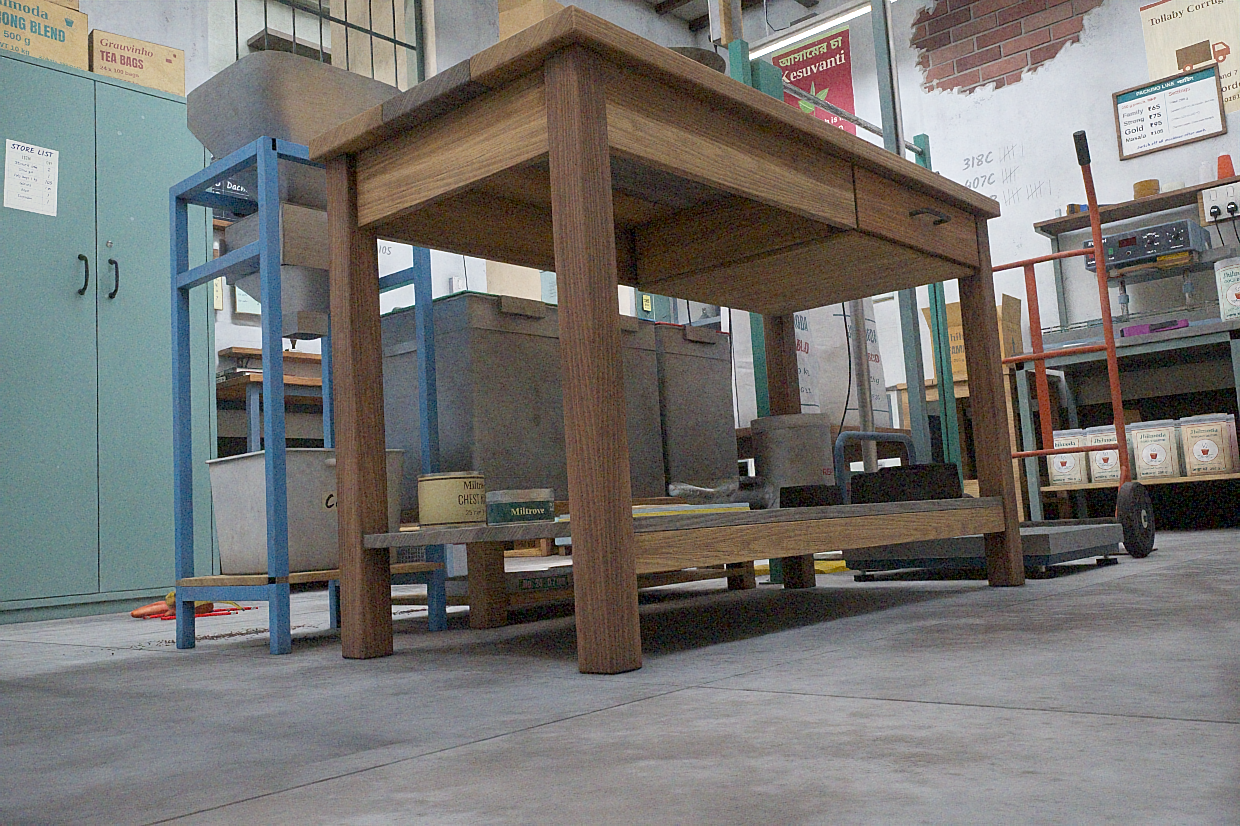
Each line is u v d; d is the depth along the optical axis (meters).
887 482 1.941
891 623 1.584
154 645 2.014
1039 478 4.570
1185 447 4.287
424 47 5.146
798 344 3.128
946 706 0.908
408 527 4.074
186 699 1.248
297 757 0.865
